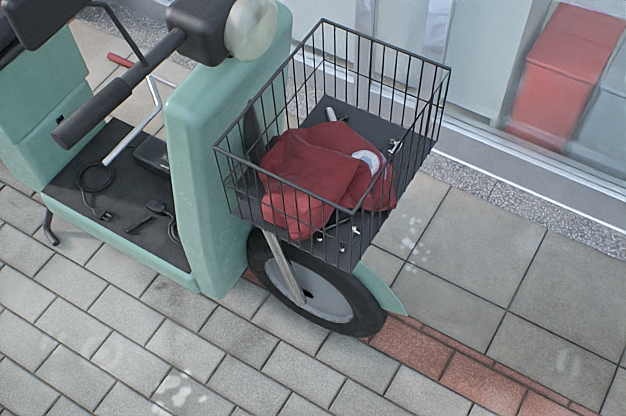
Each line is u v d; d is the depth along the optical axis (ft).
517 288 6.154
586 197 6.311
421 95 6.450
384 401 5.639
